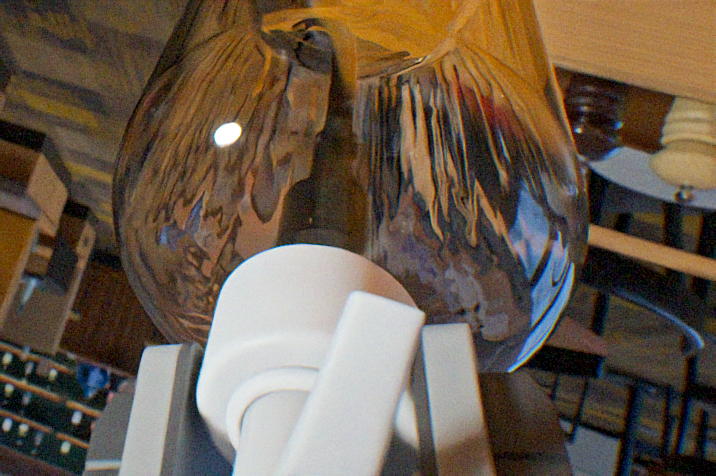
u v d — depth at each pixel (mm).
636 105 933
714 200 1613
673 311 1832
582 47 816
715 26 808
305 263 119
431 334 113
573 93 855
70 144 5694
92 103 4665
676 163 822
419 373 109
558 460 101
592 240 836
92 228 7880
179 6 3167
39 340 7734
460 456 100
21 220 5956
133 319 9608
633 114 930
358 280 117
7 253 5898
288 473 93
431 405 105
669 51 806
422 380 108
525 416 106
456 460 100
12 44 4213
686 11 814
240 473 104
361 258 121
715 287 4035
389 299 117
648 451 8699
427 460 101
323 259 119
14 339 7769
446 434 102
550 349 2808
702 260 820
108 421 124
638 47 810
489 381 110
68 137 5539
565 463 100
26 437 11723
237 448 116
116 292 9708
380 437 88
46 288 7007
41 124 5468
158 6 3229
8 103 5269
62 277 6964
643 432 8279
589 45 816
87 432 11648
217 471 126
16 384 11622
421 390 107
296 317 111
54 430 11704
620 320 5064
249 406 112
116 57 3883
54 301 7802
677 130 835
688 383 3924
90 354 9563
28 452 11670
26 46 4169
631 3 822
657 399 6709
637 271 1817
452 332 112
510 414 106
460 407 104
